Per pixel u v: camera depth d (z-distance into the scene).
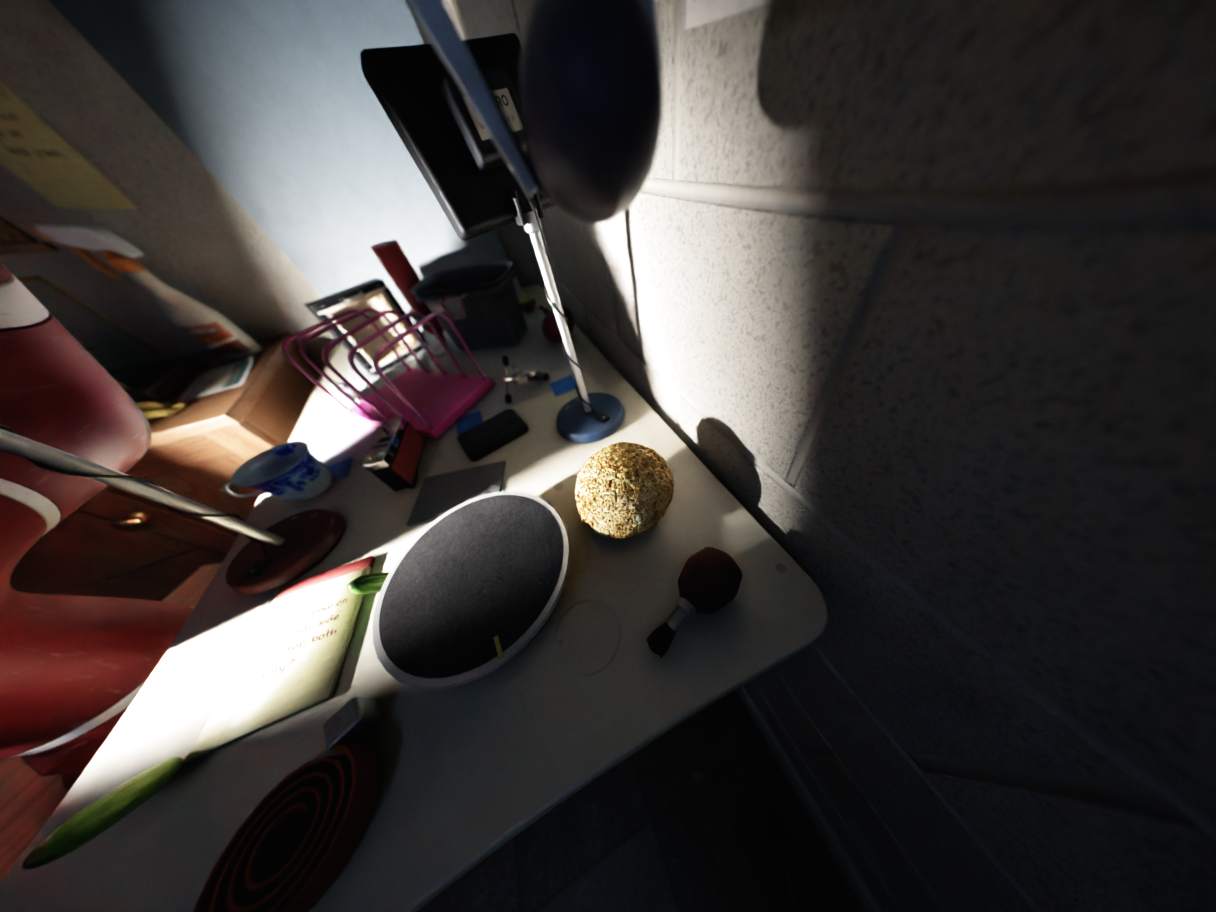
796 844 0.688
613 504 0.306
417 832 0.239
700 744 0.796
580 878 0.708
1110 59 0.107
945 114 0.133
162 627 0.430
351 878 0.234
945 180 0.137
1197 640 0.137
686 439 0.471
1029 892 0.272
